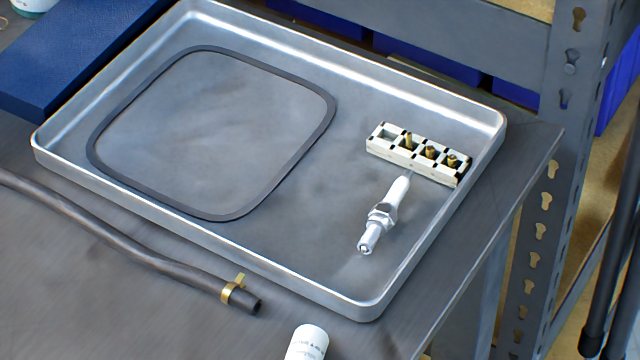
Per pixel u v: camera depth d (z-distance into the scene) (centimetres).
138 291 67.6
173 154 75.1
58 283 68.1
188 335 65.3
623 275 162.2
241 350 64.6
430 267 68.5
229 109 78.0
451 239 70.0
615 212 96.2
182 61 81.6
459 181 72.1
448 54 85.8
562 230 91.6
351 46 82.9
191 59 81.8
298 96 78.8
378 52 136.0
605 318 106.7
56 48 80.3
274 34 82.0
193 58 81.8
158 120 77.4
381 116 77.3
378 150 74.0
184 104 78.5
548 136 76.2
